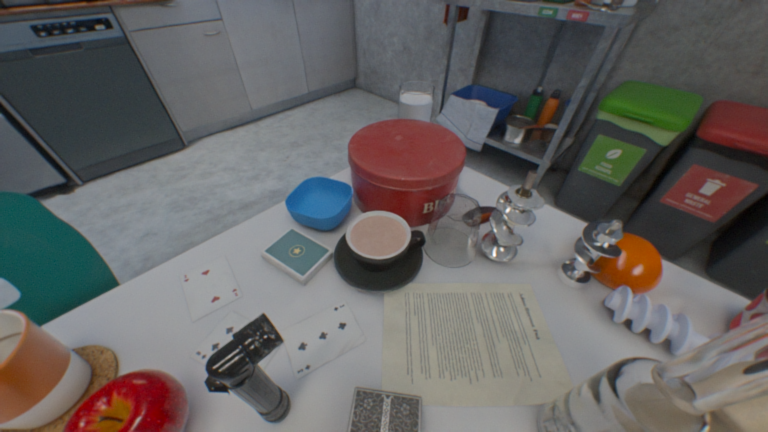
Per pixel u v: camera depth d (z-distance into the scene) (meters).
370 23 2.428
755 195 1.044
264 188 1.727
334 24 2.421
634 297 0.353
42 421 0.265
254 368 0.209
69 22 1.384
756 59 1.150
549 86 1.714
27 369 0.236
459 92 1.873
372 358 0.326
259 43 2.086
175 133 1.938
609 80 1.504
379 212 0.413
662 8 1.257
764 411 0.178
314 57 2.442
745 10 1.112
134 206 1.602
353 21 2.532
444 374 0.314
